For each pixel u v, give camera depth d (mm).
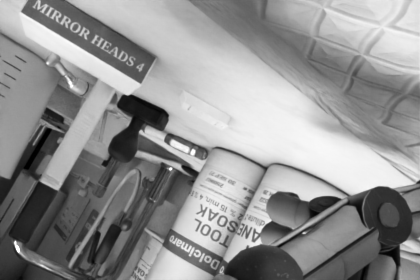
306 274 118
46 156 6098
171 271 464
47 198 365
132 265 1047
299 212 190
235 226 469
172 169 1011
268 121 321
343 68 189
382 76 179
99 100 380
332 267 121
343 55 179
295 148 353
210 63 270
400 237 131
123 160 459
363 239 127
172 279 460
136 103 467
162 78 355
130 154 459
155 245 838
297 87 232
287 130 319
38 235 1605
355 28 158
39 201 364
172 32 253
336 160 328
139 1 236
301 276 117
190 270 459
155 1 226
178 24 239
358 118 231
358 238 127
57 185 368
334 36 169
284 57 207
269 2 170
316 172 392
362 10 147
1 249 1551
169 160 900
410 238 139
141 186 1179
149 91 421
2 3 386
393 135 229
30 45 501
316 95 230
